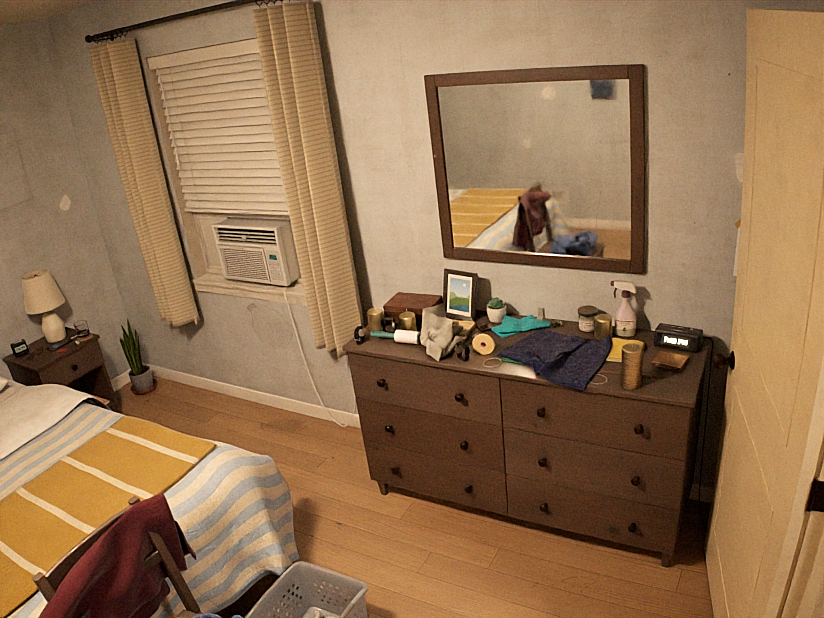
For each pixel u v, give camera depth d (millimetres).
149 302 4155
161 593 1925
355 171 2943
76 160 3901
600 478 2368
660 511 2294
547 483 2503
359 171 2932
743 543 1802
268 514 2418
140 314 4264
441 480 2783
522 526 2760
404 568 2620
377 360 2680
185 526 2148
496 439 2539
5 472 2440
